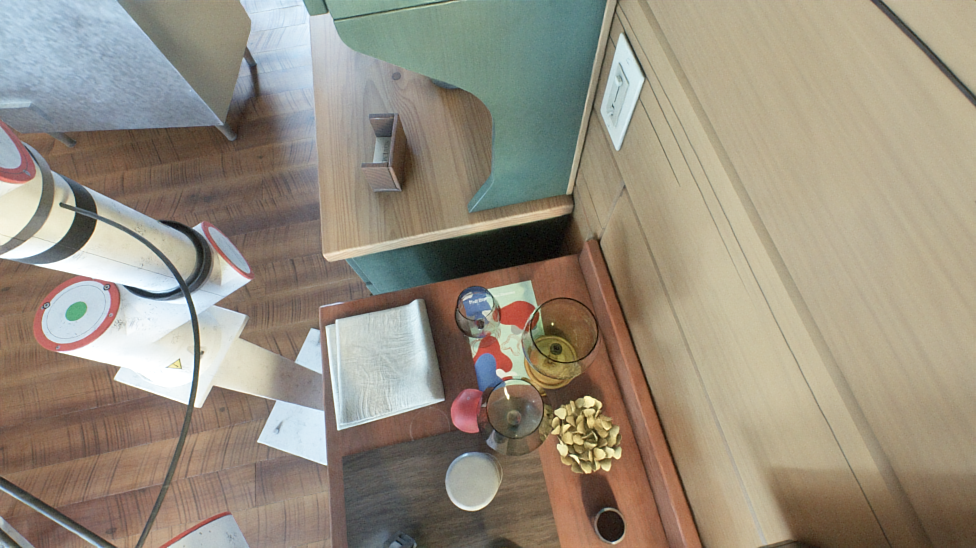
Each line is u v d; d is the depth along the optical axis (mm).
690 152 388
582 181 733
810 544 334
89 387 1594
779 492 360
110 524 1416
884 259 228
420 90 918
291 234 1824
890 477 254
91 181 1962
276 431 1493
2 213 332
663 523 602
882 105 213
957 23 176
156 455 1495
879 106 214
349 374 701
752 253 331
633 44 452
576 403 654
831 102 240
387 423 674
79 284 629
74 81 1647
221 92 1871
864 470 268
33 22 1426
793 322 303
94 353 618
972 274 189
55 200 386
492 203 781
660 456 577
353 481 642
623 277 629
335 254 776
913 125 200
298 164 1966
